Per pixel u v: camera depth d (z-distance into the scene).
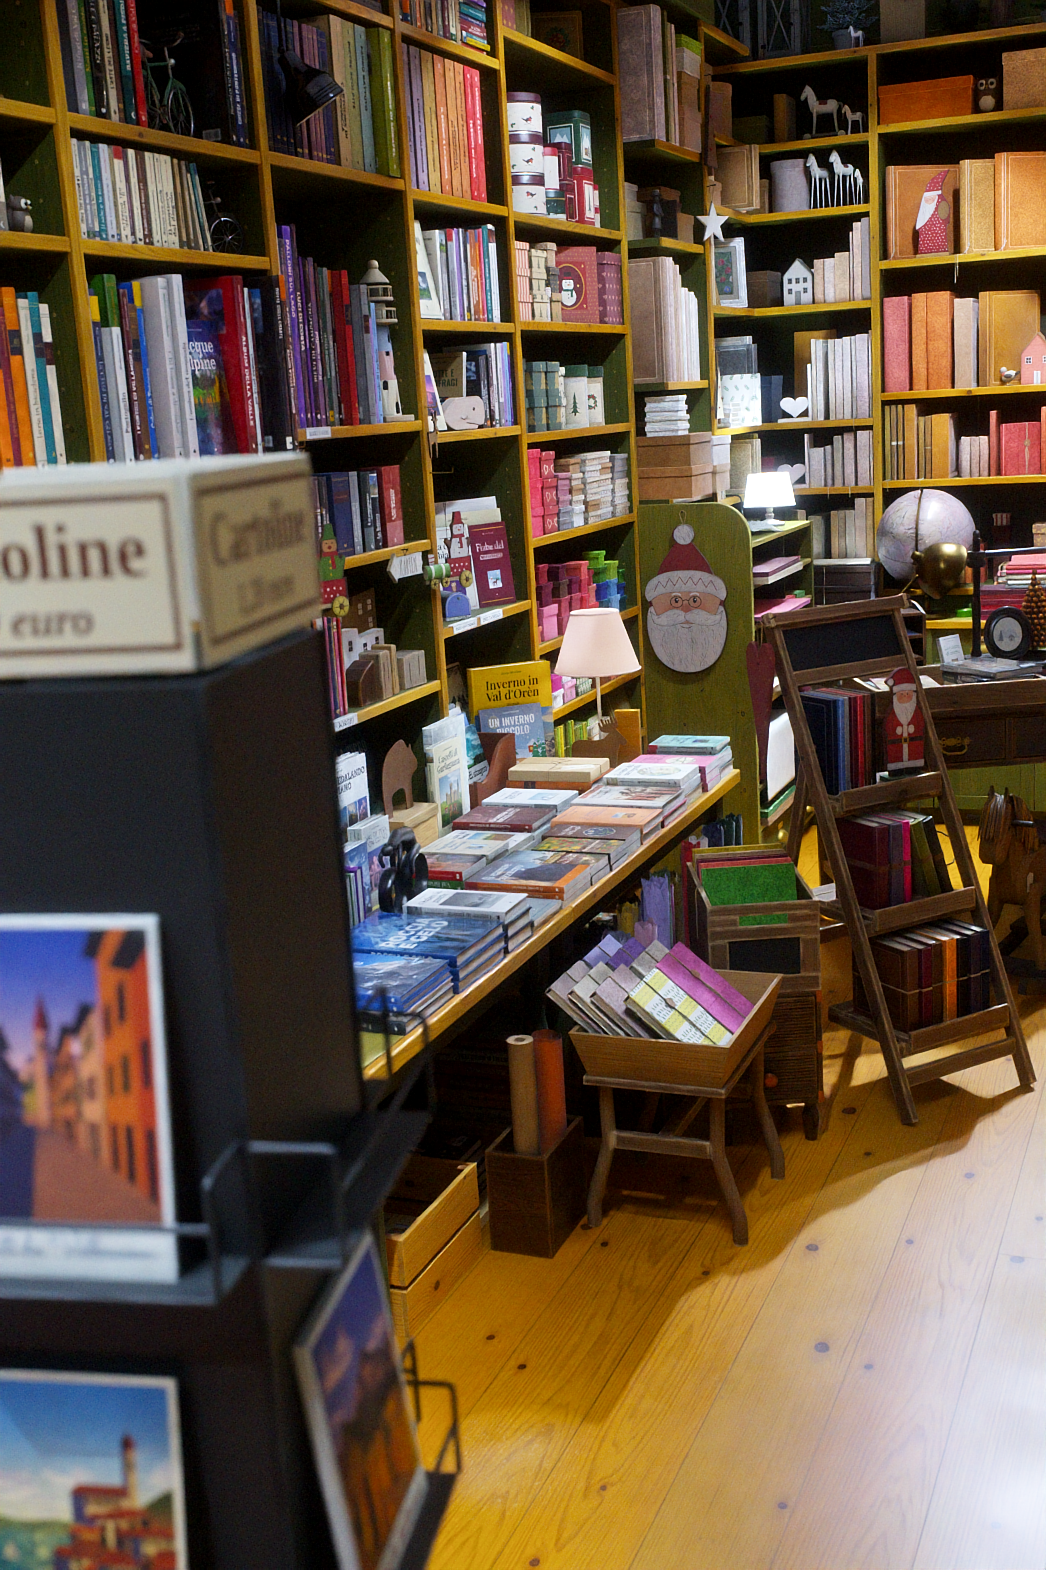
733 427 6.352
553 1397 2.977
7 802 0.677
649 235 5.788
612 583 5.624
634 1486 2.721
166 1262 0.687
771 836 6.040
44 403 2.929
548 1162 3.420
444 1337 3.189
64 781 0.670
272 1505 0.731
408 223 4.144
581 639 4.767
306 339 3.754
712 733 5.852
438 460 4.950
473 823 4.182
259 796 0.708
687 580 5.741
